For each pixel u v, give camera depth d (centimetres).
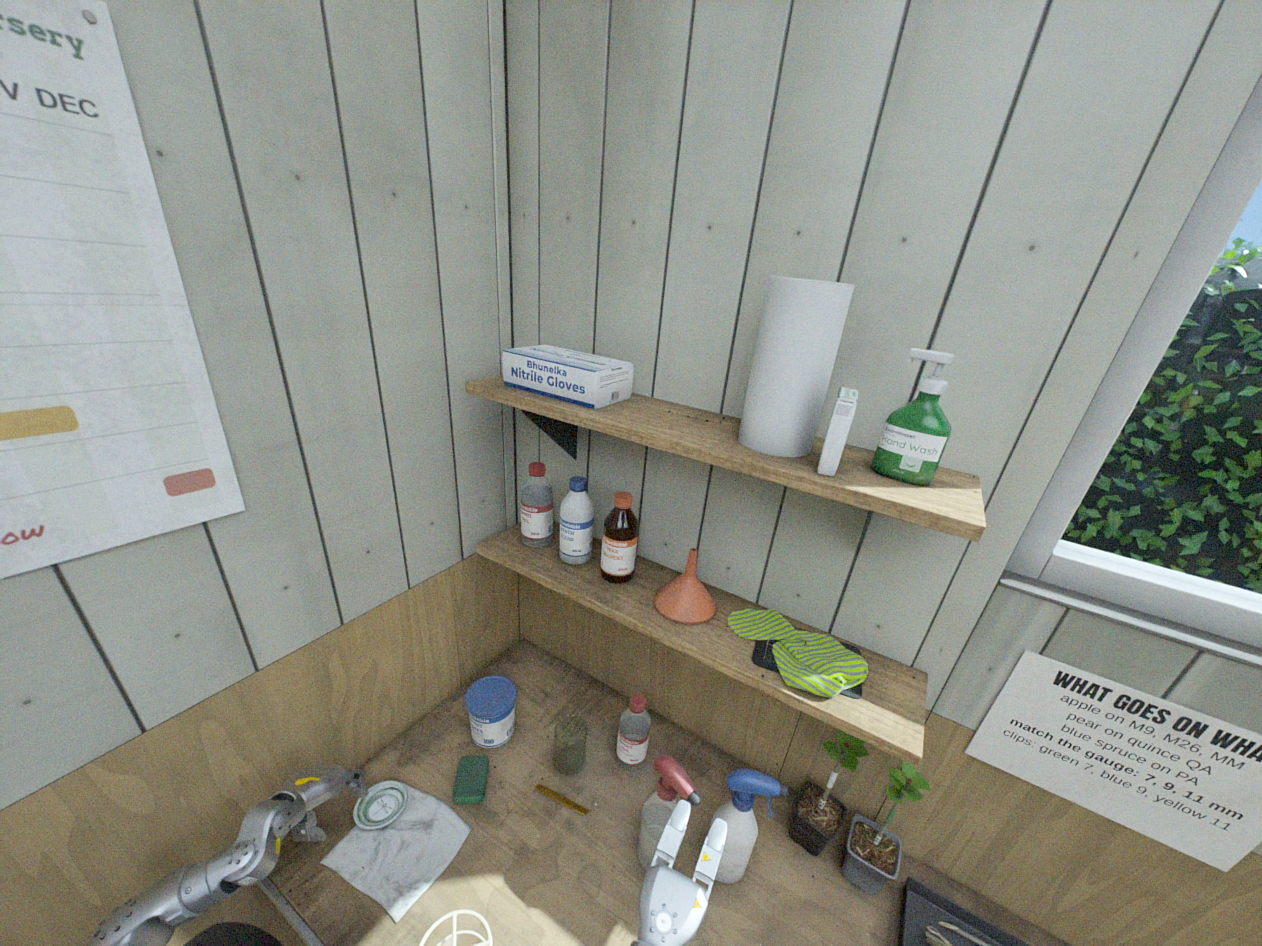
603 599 94.5
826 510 84.5
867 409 75.6
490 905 85.4
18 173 46.7
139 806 72.6
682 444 71.8
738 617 92.9
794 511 87.6
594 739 116.7
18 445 51.9
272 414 71.9
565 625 133.2
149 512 62.8
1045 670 74.7
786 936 85.4
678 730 121.1
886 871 88.4
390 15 69.4
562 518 100.1
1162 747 70.3
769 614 93.0
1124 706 70.9
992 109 57.5
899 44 59.7
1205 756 68.0
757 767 114.2
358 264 75.7
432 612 112.4
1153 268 55.2
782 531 90.2
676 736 119.5
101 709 65.2
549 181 90.1
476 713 106.1
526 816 99.4
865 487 62.3
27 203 47.7
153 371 59.1
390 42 70.4
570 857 93.4
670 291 85.4
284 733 89.4
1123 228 55.4
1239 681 63.8
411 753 109.2
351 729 102.5
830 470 64.1
